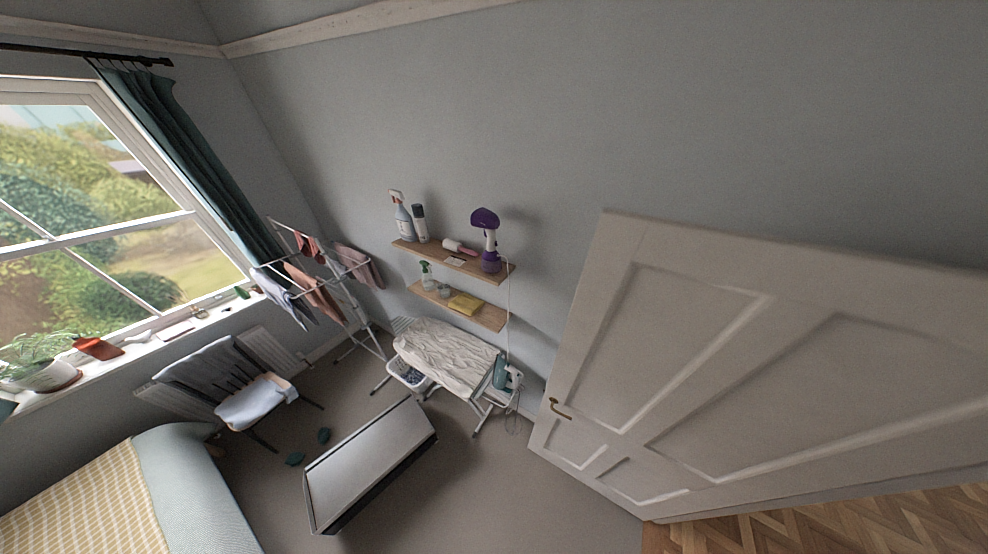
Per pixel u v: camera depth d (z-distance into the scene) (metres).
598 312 0.715
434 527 1.483
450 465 1.741
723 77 0.473
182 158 1.263
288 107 1.311
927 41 0.355
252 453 1.786
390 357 2.484
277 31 1.003
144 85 1.083
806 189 0.498
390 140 1.046
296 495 1.597
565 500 1.593
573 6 0.526
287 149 1.589
